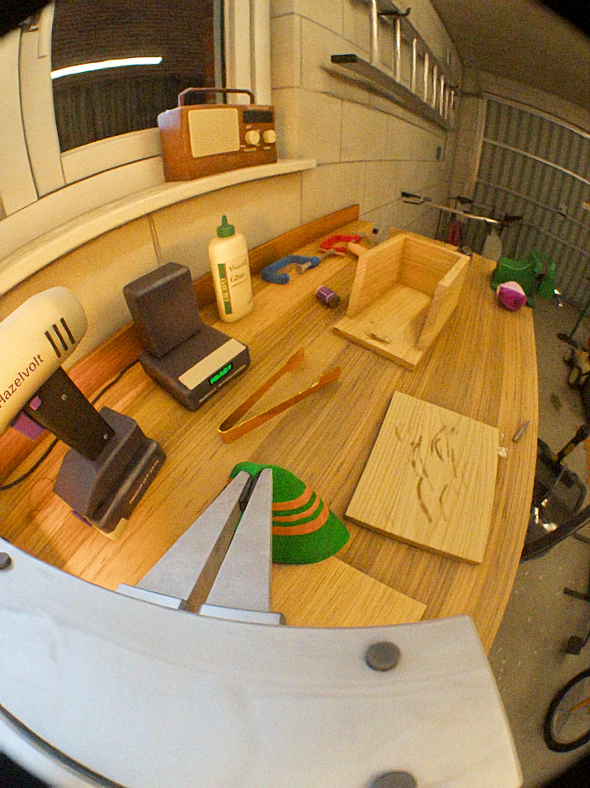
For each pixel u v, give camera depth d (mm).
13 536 253
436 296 407
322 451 360
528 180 2064
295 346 489
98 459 257
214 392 410
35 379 165
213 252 434
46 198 272
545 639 684
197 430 380
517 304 560
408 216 1628
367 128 777
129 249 390
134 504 296
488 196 2493
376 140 868
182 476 335
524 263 605
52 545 258
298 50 375
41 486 309
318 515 222
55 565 242
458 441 346
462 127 2036
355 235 798
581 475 1195
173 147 368
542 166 1843
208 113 344
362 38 467
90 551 262
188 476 336
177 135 347
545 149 1680
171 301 376
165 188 374
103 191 348
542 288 594
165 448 361
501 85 1398
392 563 268
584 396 1488
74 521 284
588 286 2309
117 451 267
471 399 412
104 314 404
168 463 346
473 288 656
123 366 460
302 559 237
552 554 946
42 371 170
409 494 303
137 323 375
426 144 1394
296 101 482
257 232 626
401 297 572
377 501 300
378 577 259
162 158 400
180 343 428
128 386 433
